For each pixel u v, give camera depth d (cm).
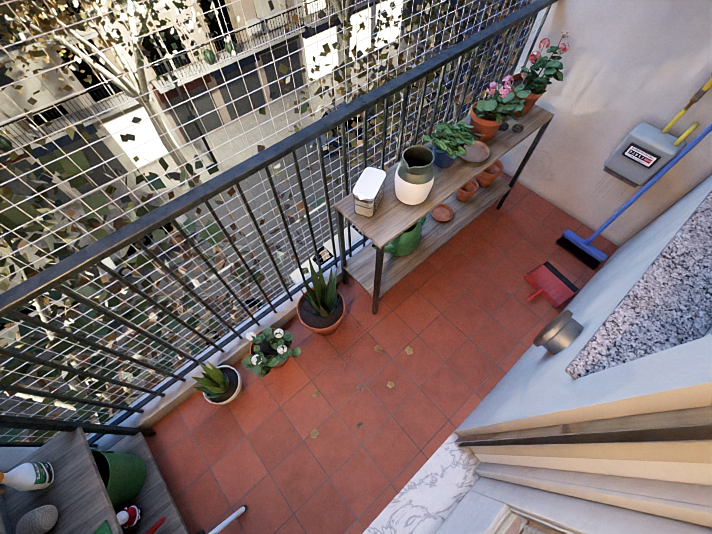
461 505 136.5
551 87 181.8
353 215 131.2
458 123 134.8
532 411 87.0
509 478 113.5
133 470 130.0
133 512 125.4
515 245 207.9
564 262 201.0
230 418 160.5
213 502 143.7
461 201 197.1
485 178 194.9
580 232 212.0
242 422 159.5
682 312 87.4
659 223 158.3
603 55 156.2
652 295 90.0
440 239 184.8
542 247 206.8
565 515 78.7
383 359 173.5
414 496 143.3
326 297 161.7
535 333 179.0
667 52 139.2
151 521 129.5
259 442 155.0
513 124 157.2
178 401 160.5
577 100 175.8
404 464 149.4
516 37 154.8
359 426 157.4
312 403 163.2
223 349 167.7
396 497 143.3
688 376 45.5
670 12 131.9
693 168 155.2
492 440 117.2
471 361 172.1
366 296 192.1
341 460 150.7
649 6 135.4
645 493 59.8
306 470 149.0
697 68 135.3
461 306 187.7
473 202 197.9
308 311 151.4
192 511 142.2
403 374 169.4
